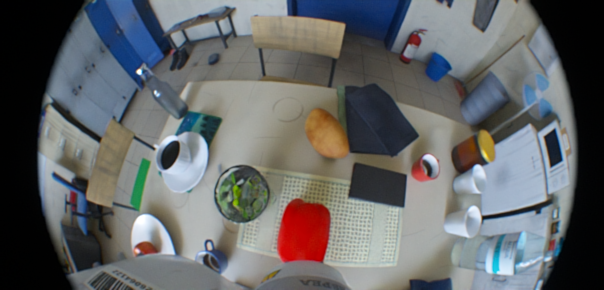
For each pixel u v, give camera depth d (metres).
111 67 0.759
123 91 1.096
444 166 0.336
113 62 0.758
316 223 0.219
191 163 0.323
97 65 0.515
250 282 0.248
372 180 0.304
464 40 1.022
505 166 0.608
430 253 0.263
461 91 1.409
